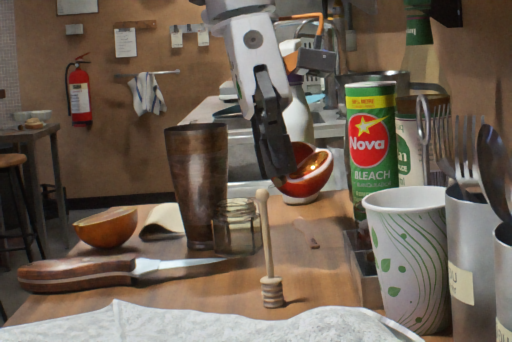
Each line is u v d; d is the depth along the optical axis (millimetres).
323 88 2327
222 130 820
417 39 856
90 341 542
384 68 1835
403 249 549
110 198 4895
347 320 401
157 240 865
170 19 4945
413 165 849
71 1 4776
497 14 891
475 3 984
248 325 554
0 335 543
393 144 916
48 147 4795
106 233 797
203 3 792
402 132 855
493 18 909
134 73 4908
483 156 439
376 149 905
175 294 670
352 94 909
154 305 640
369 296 618
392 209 544
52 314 611
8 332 551
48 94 4781
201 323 559
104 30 4848
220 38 5026
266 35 737
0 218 3405
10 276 3353
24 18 4719
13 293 3102
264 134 722
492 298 484
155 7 4918
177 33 4943
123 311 580
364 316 413
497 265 399
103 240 800
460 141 1117
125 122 4908
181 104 4988
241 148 1796
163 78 4953
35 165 3438
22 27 4719
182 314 575
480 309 490
